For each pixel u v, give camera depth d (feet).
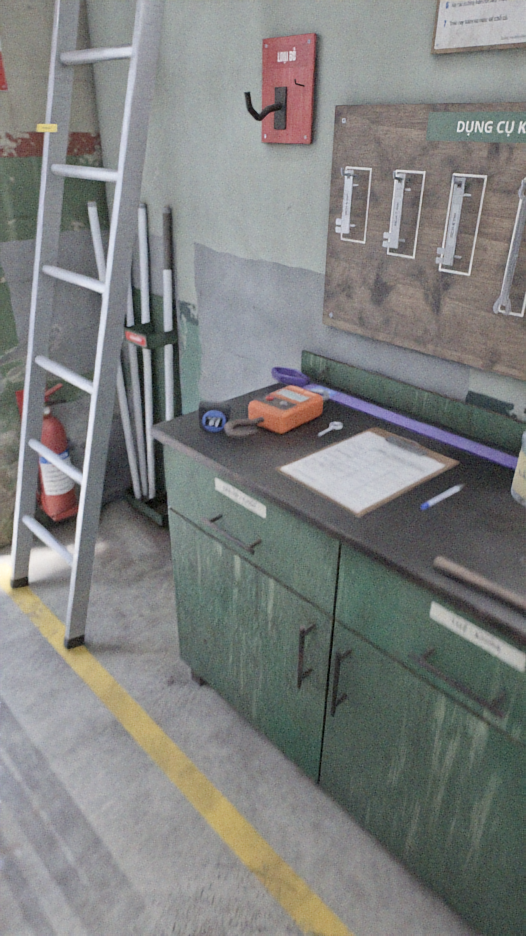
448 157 4.020
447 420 4.707
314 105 4.732
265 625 4.543
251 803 4.984
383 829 4.308
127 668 6.206
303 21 4.559
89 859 4.586
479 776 3.424
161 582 7.385
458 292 4.286
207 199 5.957
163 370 7.530
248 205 5.589
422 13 3.924
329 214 4.860
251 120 5.232
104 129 6.784
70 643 6.323
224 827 4.809
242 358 6.377
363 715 4.028
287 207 5.264
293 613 4.223
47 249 5.991
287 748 4.929
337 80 4.518
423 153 4.134
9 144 6.282
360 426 4.718
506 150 3.747
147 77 4.737
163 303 7.055
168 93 5.858
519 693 3.021
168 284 6.740
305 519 3.674
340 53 4.429
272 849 4.667
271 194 5.346
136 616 6.867
